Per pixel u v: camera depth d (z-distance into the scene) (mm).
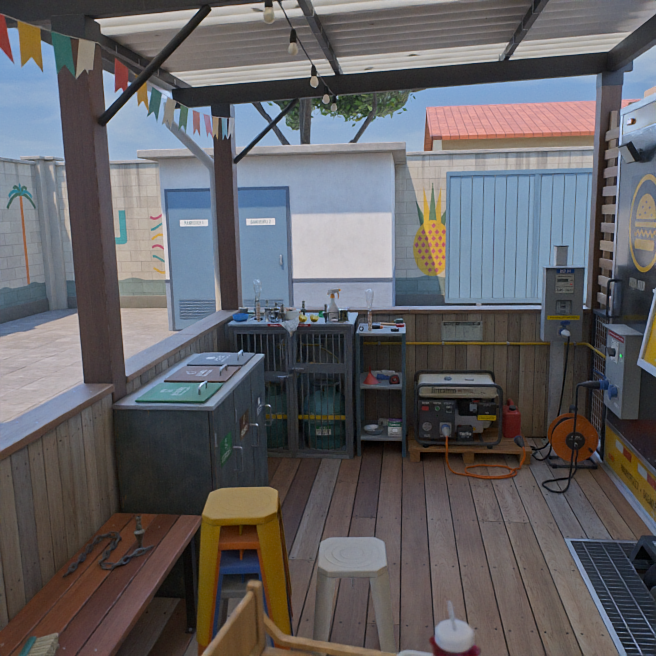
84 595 2280
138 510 2989
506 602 2964
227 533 2322
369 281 9671
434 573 3213
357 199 9488
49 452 2443
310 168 9485
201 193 9683
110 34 3714
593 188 4791
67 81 2737
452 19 3811
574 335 4672
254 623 1500
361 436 4774
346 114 14858
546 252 11663
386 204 9456
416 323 5034
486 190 11591
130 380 3117
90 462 2761
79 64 2640
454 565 3282
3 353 8701
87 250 2855
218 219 5051
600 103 4619
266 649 1536
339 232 9600
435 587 3093
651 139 3686
